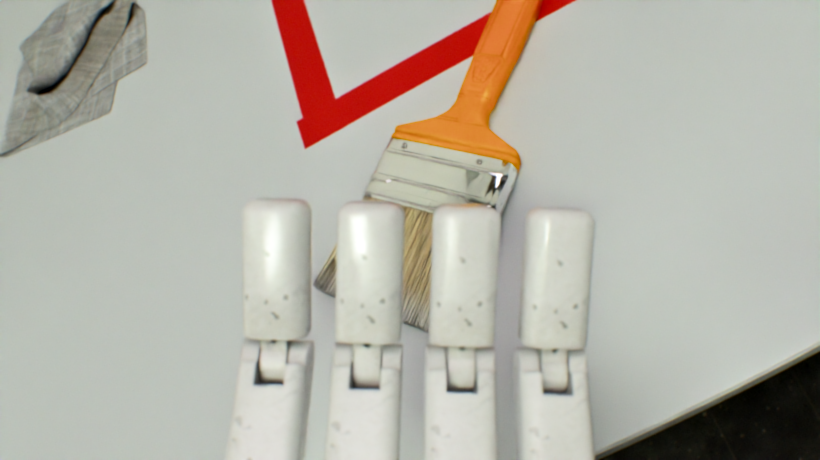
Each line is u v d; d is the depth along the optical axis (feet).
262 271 0.408
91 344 1.236
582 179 0.983
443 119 1.073
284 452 0.384
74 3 1.883
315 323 1.056
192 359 1.122
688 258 0.869
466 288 0.408
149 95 1.516
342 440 0.389
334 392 0.406
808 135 0.871
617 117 1.005
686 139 0.944
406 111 1.177
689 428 2.898
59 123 1.620
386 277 0.408
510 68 1.097
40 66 1.758
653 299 0.864
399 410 0.405
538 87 1.088
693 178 0.914
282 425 0.393
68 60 1.688
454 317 0.410
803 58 0.922
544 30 1.137
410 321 0.940
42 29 1.847
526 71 1.112
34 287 1.385
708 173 0.908
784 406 2.768
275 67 1.373
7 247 1.495
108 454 1.104
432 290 0.416
